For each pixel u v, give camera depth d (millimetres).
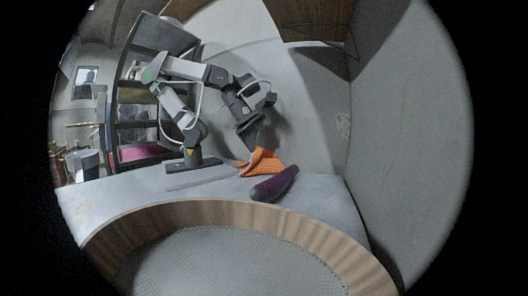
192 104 635
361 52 187
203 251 88
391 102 114
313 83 374
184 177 265
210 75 306
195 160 327
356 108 283
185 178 260
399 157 92
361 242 85
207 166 354
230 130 529
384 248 50
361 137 246
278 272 73
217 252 92
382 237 68
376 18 73
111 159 1099
